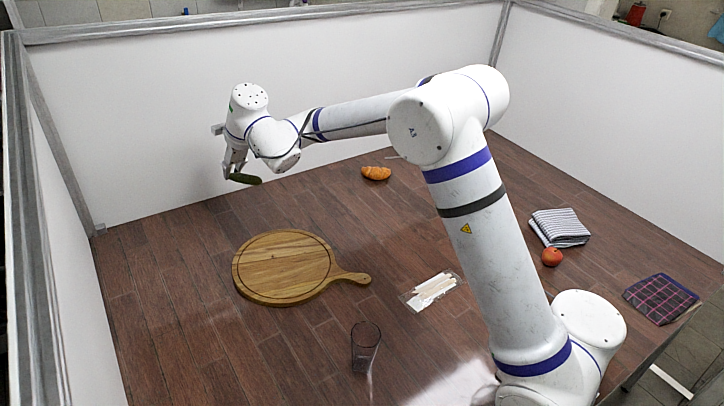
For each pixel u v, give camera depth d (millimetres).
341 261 1428
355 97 1785
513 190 1847
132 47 1218
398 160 1971
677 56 1499
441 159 739
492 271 776
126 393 1021
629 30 1576
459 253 811
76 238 1108
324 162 1883
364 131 1078
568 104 1890
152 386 1040
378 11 1588
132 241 1426
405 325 1242
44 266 464
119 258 1361
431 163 746
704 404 1912
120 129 1320
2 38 999
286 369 1103
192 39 1299
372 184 1800
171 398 1020
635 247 1604
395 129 762
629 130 1706
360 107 1059
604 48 1696
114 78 1234
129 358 1093
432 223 1625
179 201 1574
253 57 1439
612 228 1686
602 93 1753
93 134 1283
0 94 1450
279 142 1148
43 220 548
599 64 1730
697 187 1563
